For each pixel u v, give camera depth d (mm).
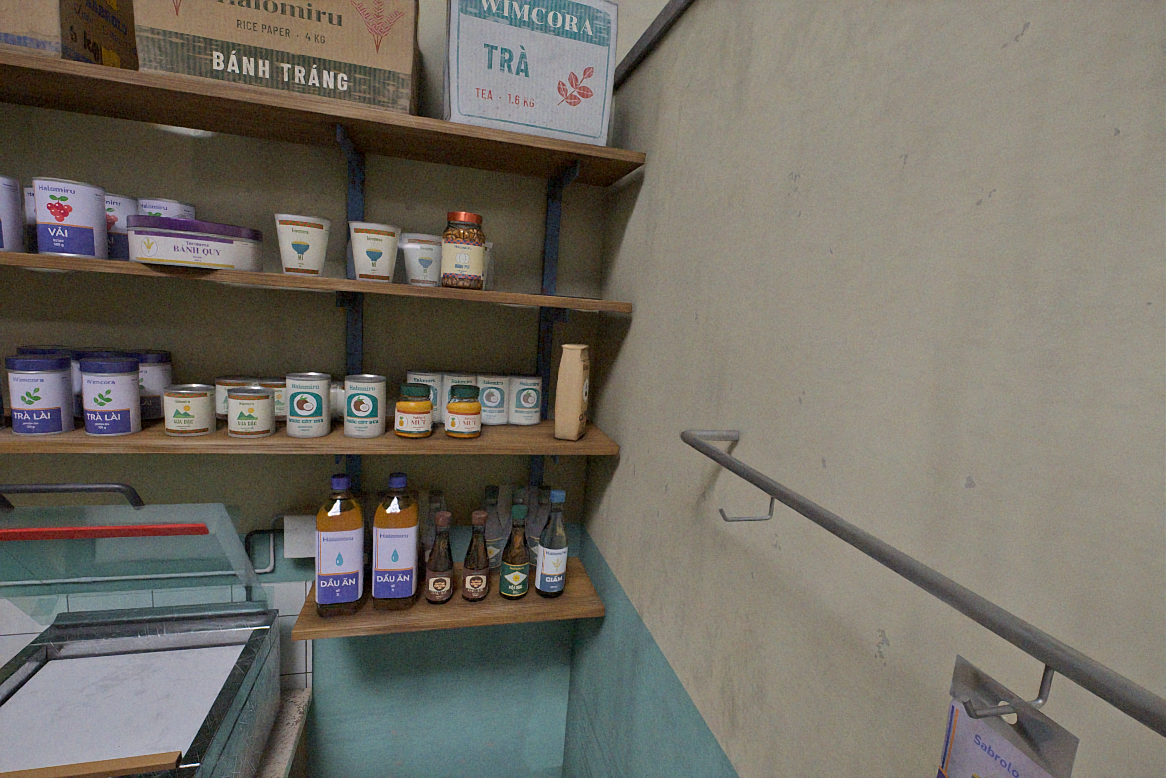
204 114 952
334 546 1054
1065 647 267
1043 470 356
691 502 837
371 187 1177
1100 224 330
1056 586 346
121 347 1110
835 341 546
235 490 1211
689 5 897
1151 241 306
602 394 1300
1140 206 311
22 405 888
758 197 687
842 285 539
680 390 887
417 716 1417
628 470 1111
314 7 883
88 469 1132
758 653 655
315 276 981
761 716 645
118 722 899
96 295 1084
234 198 1116
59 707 920
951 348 422
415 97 1061
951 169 427
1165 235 300
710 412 788
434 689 1416
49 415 907
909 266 463
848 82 540
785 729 602
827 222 563
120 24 935
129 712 921
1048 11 362
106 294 1088
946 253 429
